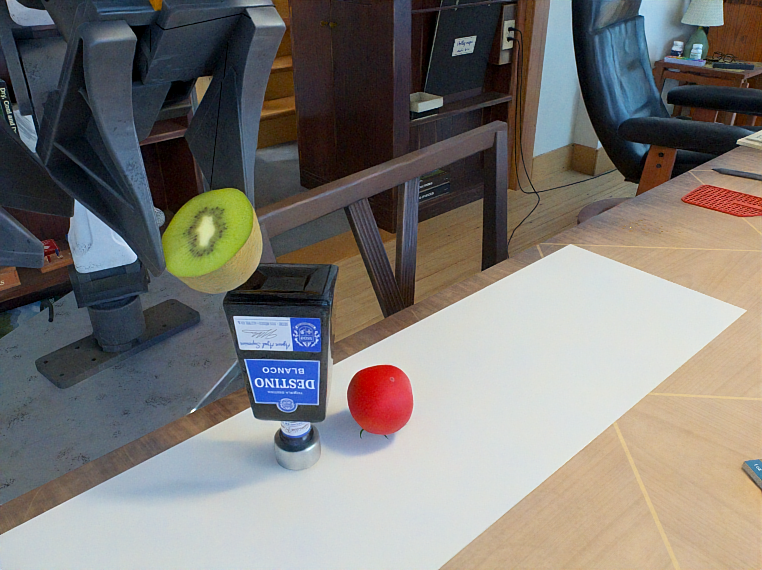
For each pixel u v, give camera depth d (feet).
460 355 2.345
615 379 2.219
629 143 7.885
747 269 2.907
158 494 1.788
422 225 9.324
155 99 1.128
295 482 1.823
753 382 2.207
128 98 0.959
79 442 2.269
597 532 1.675
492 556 1.614
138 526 1.694
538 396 2.143
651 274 2.864
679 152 7.712
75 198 1.097
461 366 2.288
